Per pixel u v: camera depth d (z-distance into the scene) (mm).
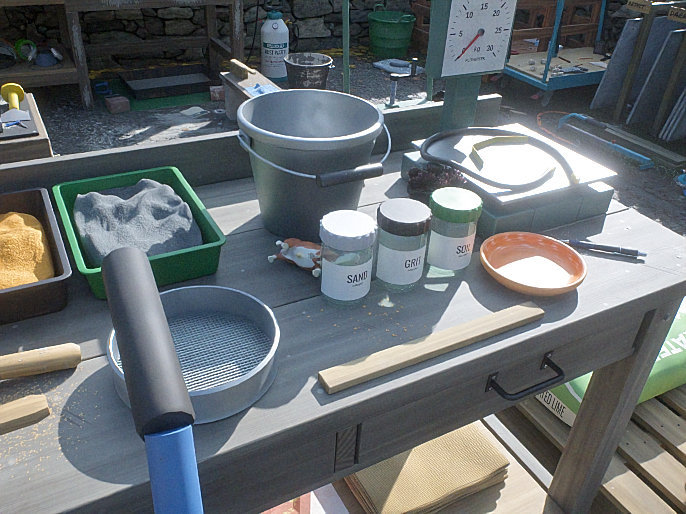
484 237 1030
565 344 953
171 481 342
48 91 4022
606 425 1193
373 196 1147
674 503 1482
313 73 3918
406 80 4621
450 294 899
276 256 914
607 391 1171
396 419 833
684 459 1590
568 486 1331
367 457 846
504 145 1176
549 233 1064
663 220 2958
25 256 850
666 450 1686
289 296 875
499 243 994
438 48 1113
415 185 978
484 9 1108
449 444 1420
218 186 1148
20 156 2166
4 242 857
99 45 4132
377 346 795
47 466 618
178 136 3510
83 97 3729
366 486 1315
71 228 884
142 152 1059
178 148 1086
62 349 718
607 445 1240
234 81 3591
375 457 856
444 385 781
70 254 935
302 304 861
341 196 955
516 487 1407
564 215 1077
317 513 1322
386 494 1301
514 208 1027
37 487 597
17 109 2307
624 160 3542
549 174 1056
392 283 882
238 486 741
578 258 949
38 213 992
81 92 3710
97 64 4436
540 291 877
